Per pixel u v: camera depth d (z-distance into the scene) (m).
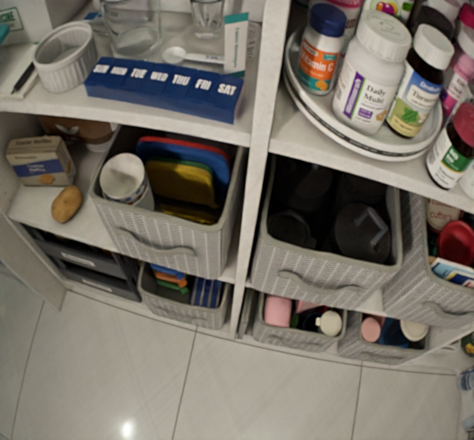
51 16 0.415
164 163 0.673
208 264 0.637
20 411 0.977
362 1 0.320
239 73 0.394
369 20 0.262
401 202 0.665
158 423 1.013
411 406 1.030
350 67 0.298
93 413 1.010
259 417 1.033
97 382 1.057
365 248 0.548
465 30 0.304
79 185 0.788
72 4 0.459
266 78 0.293
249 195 0.447
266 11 0.237
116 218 0.577
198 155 0.649
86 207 0.763
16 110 0.403
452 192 0.344
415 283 0.546
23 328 1.113
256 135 0.356
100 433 0.982
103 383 1.057
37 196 0.773
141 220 0.556
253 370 1.100
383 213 0.634
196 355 1.116
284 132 0.366
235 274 0.708
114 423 1.002
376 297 0.691
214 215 0.758
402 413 1.022
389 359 0.947
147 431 0.999
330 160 0.364
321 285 0.600
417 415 1.014
